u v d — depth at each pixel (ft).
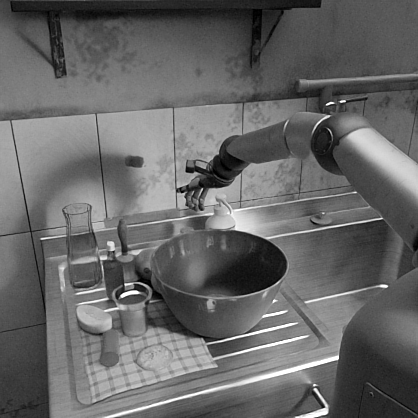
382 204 1.851
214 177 3.151
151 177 4.211
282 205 4.730
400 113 4.828
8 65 3.482
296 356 2.995
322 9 4.106
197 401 2.724
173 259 3.463
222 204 4.136
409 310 1.079
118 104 3.858
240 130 4.313
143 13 3.644
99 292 3.689
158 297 3.625
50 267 3.992
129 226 4.268
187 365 2.939
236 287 3.585
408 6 4.369
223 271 3.622
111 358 2.910
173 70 3.894
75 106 3.754
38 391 4.734
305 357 2.986
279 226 4.688
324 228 4.664
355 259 4.944
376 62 4.495
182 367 2.923
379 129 4.821
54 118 3.740
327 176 4.844
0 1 3.307
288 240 4.570
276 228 4.648
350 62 4.404
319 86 4.241
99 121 3.864
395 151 1.929
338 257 4.857
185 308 2.898
